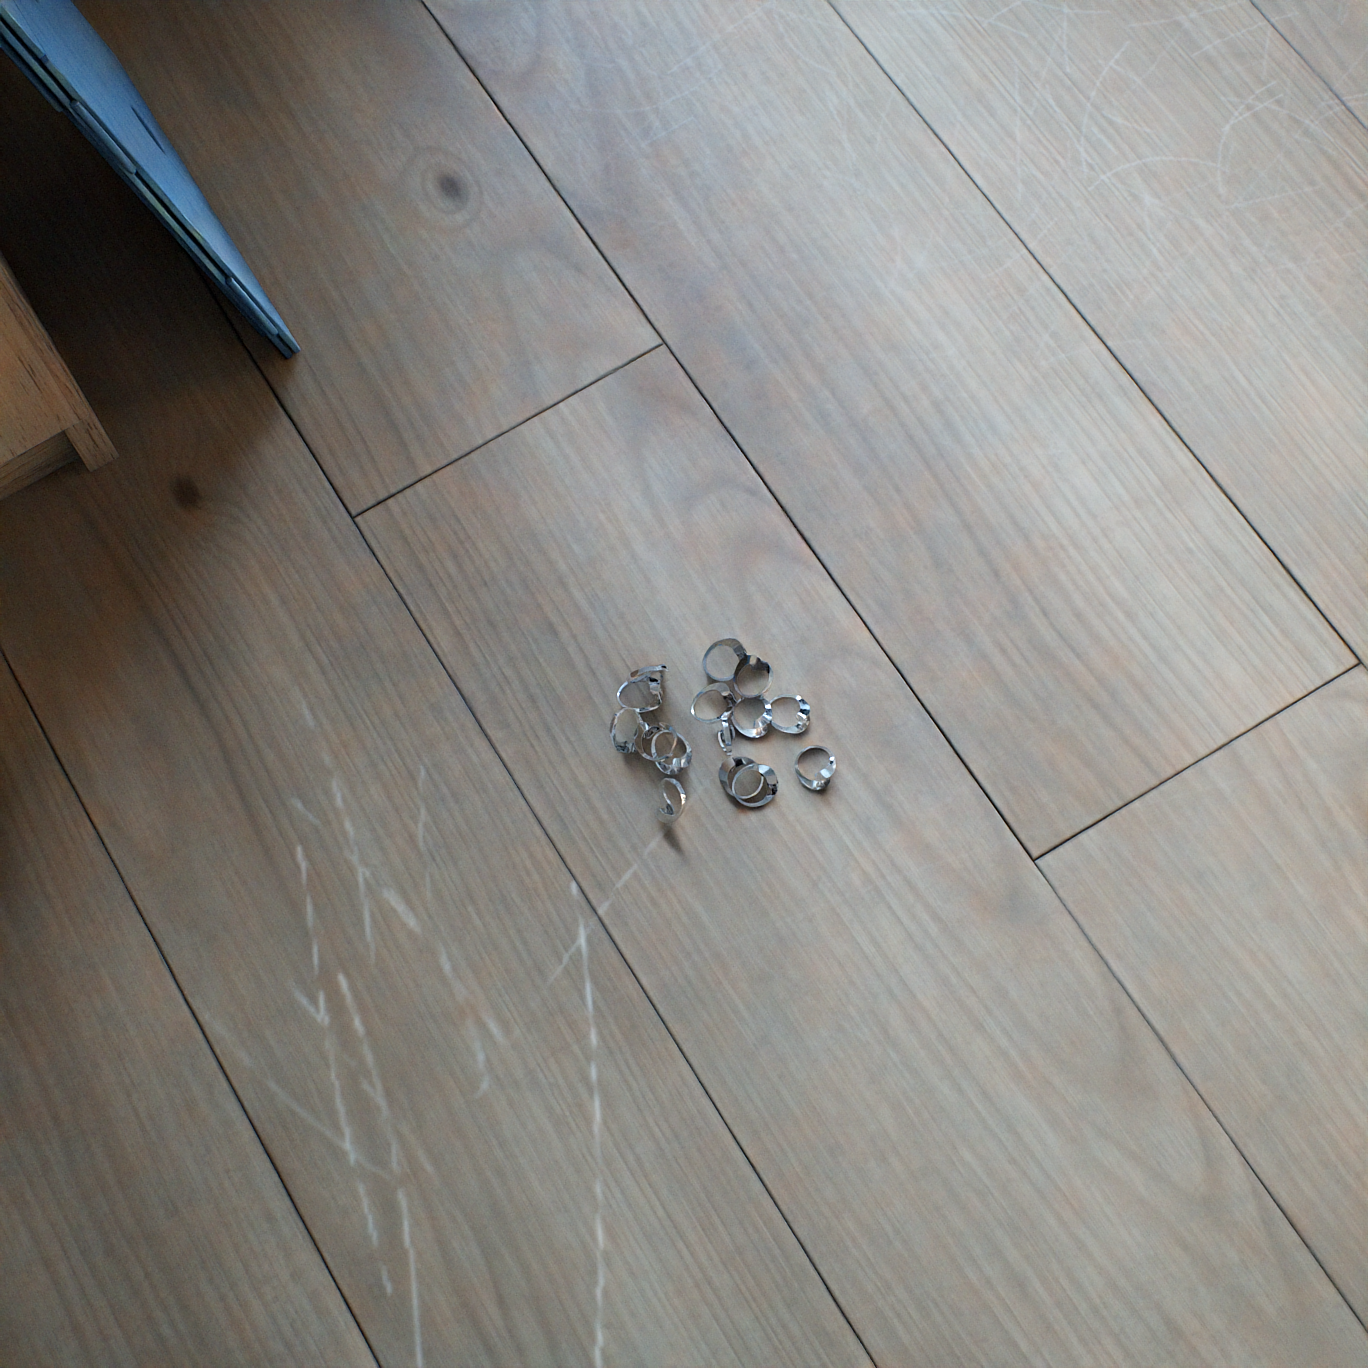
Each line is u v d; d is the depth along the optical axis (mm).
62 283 1414
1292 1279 1129
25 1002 1243
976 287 1353
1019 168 1381
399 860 1253
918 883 1221
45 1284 1185
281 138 1439
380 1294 1167
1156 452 1302
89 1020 1236
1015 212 1370
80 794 1285
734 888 1230
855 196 1384
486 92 1440
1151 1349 1123
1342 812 1214
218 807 1275
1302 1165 1149
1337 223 1347
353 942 1238
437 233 1402
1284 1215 1142
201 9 1483
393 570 1319
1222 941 1195
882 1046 1191
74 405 1276
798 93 1416
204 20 1479
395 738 1280
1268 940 1193
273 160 1433
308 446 1355
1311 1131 1155
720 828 1243
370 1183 1189
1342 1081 1162
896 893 1220
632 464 1331
